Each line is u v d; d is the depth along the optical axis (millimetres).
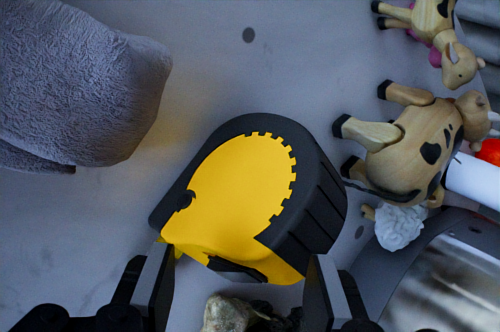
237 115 212
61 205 165
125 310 95
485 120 243
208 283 238
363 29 254
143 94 133
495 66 714
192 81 188
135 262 128
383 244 289
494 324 228
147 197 193
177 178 201
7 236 150
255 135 187
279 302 291
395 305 290
